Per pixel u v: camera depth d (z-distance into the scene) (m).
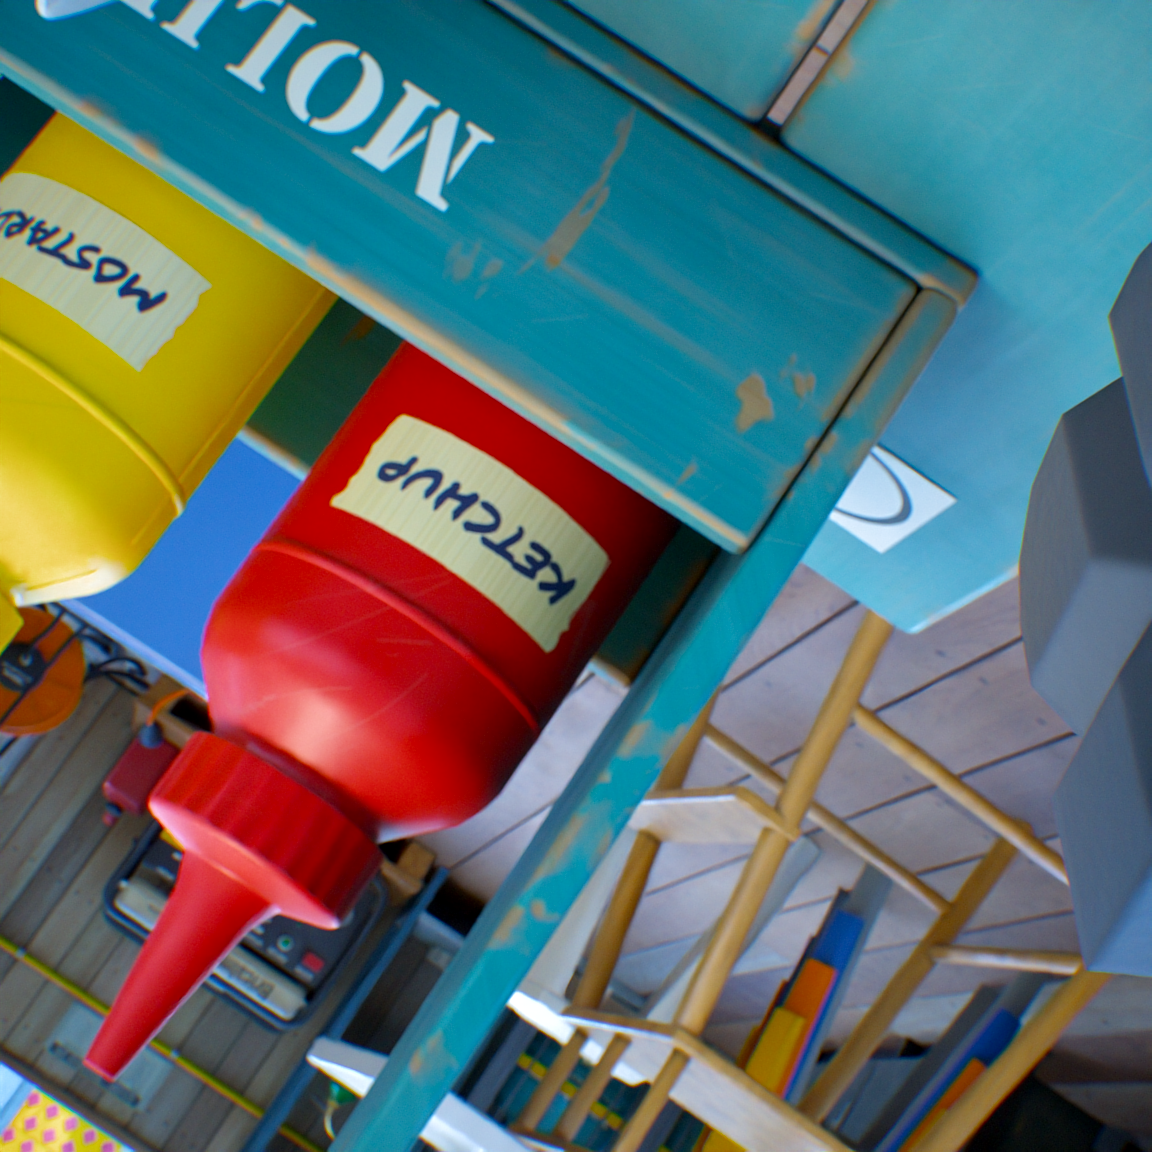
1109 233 0.379
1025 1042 2.664
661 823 2.867
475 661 0.418
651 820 2.883
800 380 0.402
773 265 0.407
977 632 2.688
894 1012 3.029
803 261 0.407
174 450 0.432
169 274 0.425
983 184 0.388
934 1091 3.659
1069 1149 4.373
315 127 0.400
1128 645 0.076
